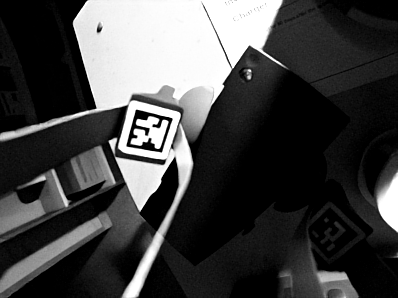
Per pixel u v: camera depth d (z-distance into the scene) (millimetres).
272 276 140
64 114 1083
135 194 187
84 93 1200
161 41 139
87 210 1380
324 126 72
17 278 872
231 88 86
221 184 99
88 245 1888
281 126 80
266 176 87
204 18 120
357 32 84
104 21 160
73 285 2693
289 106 77
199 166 102
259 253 141
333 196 63
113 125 59
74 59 1185
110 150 1261
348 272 53
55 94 1039
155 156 70
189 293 191
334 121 70
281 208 87
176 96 143
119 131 63
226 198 99
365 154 93
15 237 916
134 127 63
